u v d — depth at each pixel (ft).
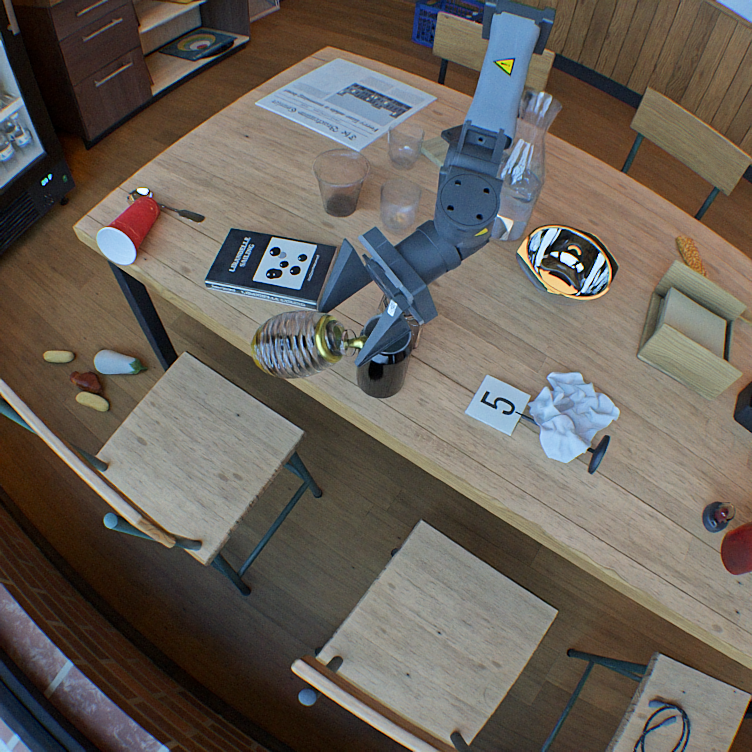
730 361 2.371
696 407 2.445
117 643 3.294
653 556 2.088
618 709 3.804
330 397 2.380
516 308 2.648
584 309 2.676
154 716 2.470
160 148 6.734
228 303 2.576
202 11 7.758
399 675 2.688
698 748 2.385
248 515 4.544
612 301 2.717
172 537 2.205
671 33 6.337
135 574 4.221
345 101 3.393
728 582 2.020
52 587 3.245
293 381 2.492
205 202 2.895
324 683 1.615
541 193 3.074
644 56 7.050
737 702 2.514
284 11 9.050
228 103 7.267
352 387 2.400
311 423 4.968
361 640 2.774
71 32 4.887
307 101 3.379
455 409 2.376
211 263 2.687
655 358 2.465
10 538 3.379
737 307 2.424
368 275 2.029
